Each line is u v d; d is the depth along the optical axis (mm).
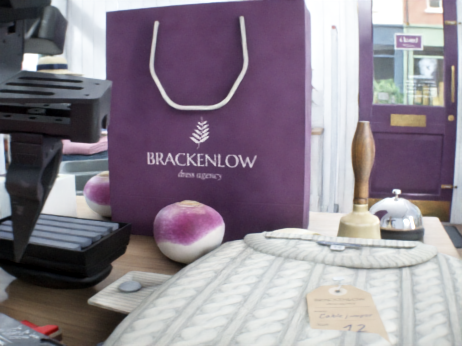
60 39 311
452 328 249
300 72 531
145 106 585
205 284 333
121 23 577
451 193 3668
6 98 211
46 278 415
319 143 3787
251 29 538
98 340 339
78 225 452
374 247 422
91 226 450
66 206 631
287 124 544
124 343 252
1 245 408
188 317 282
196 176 582
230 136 563
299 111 539
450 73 3531
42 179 270
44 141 234
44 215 486
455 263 365
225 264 372
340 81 3809
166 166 590
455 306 283
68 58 4506
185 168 584
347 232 479
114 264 506
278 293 313
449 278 333
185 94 570
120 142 601
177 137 580
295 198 555
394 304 287
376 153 3814
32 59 4592
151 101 582
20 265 427
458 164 3614
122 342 253
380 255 375
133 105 589
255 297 308
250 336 254
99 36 4372
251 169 563
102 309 394
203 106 554
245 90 550
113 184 613
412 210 570
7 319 320
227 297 311
